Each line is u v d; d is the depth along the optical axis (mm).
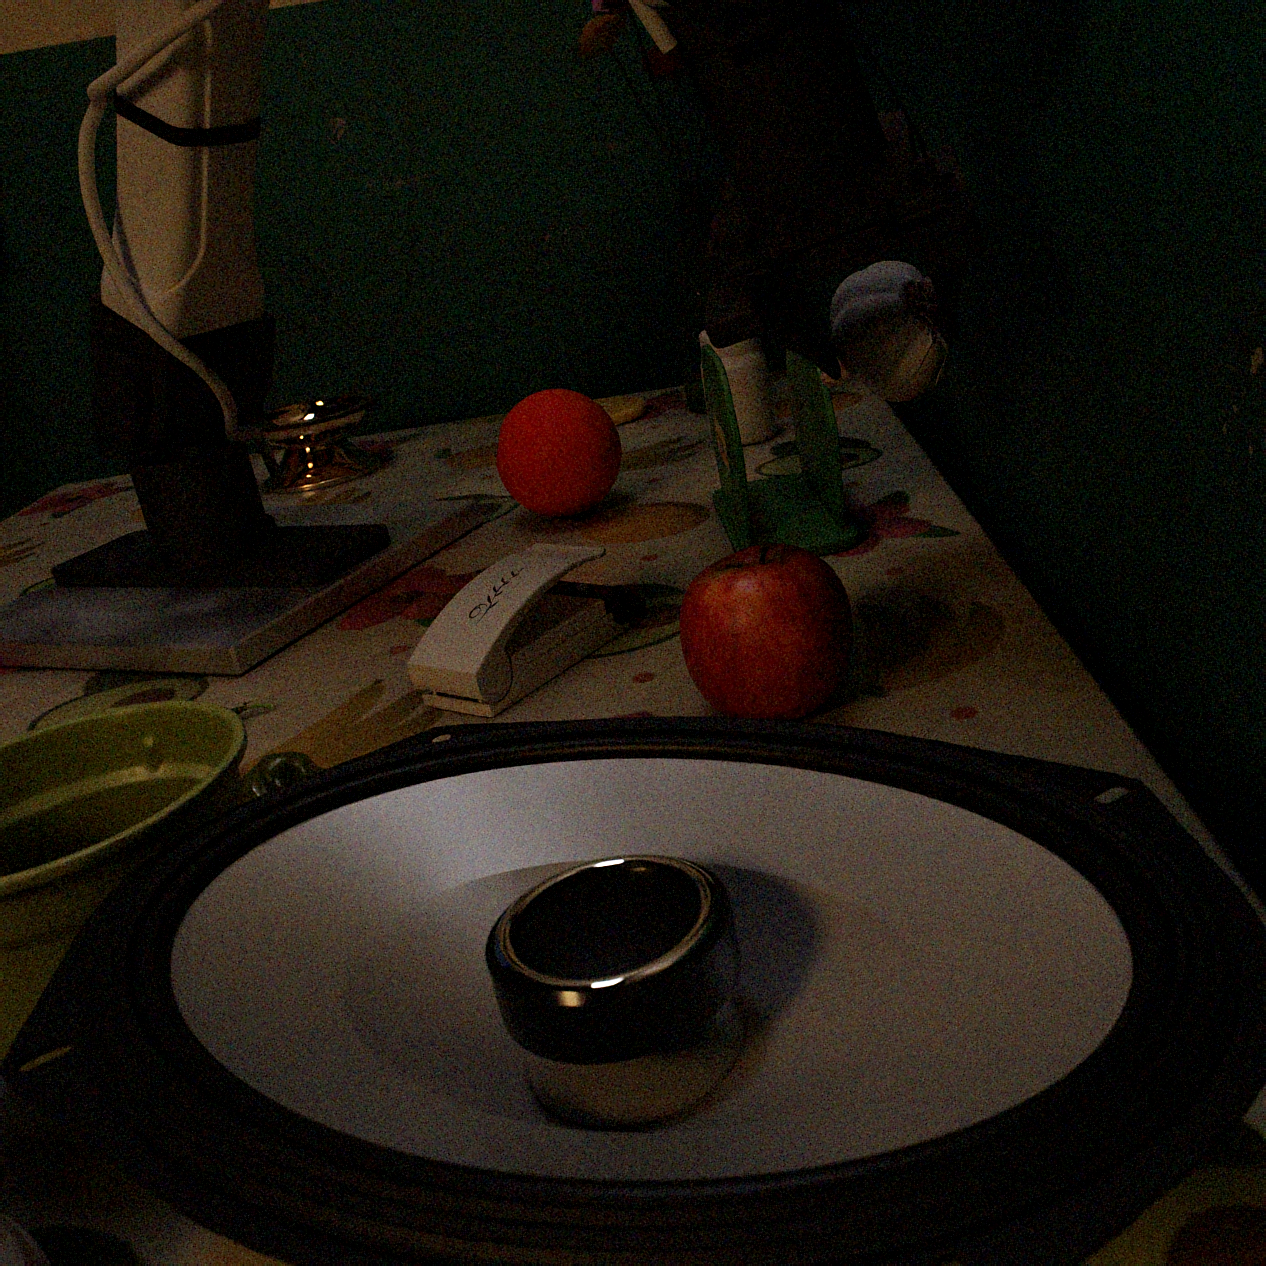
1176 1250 239
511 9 1028
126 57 535
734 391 850
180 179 576
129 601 671
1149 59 371
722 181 499
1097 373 477
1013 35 519
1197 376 374
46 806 336
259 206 1066
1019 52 514
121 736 343
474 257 1094
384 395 1129
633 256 1104
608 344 1129
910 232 425
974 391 729
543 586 528
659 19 418
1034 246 541
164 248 595
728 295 461
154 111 565
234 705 557
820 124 427
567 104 1057
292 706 547
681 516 732
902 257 926
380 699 542
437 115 1052
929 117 734
